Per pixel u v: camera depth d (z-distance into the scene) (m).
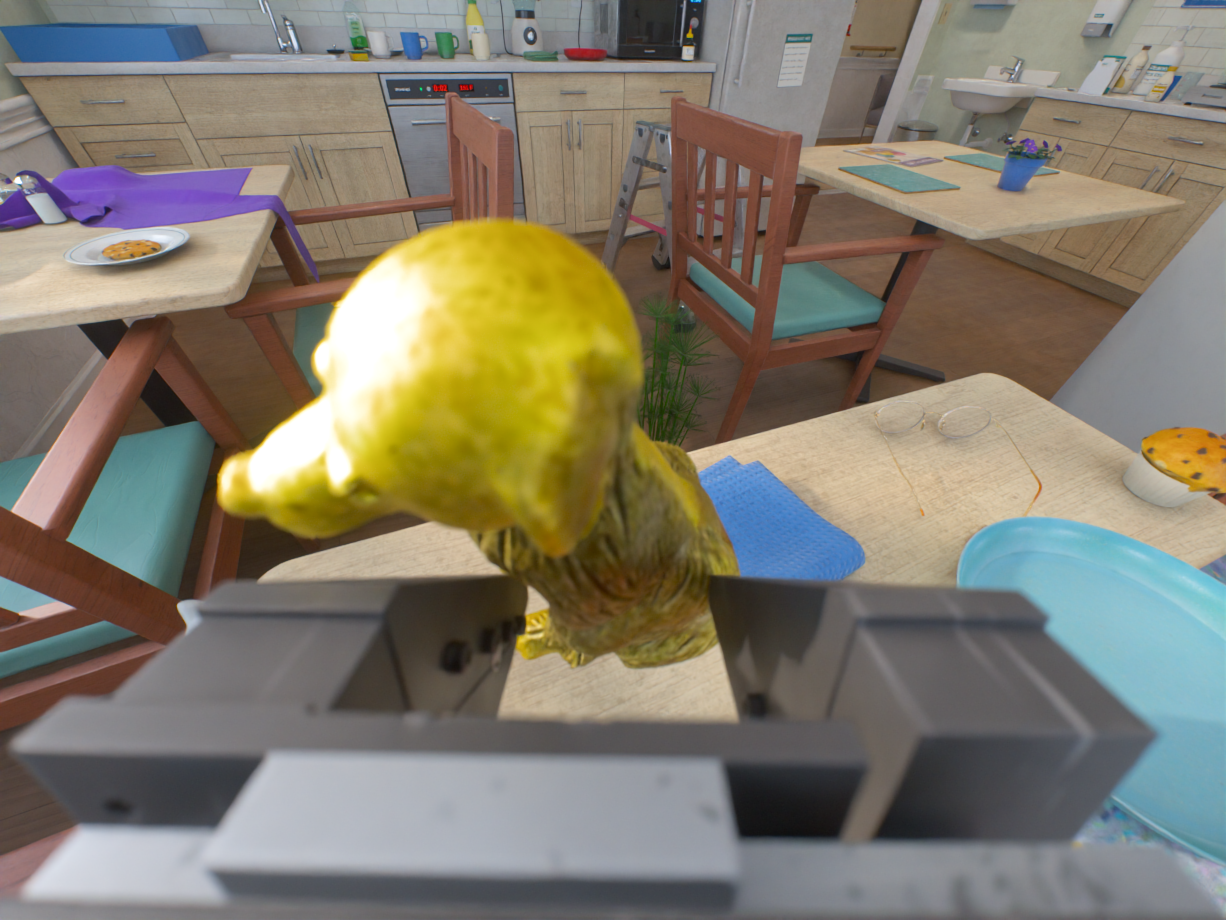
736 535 0.386
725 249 1.268
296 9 2.170
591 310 0.057
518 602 0.137
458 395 0.052
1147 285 2.350
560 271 0.056
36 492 0.501
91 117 1.778
